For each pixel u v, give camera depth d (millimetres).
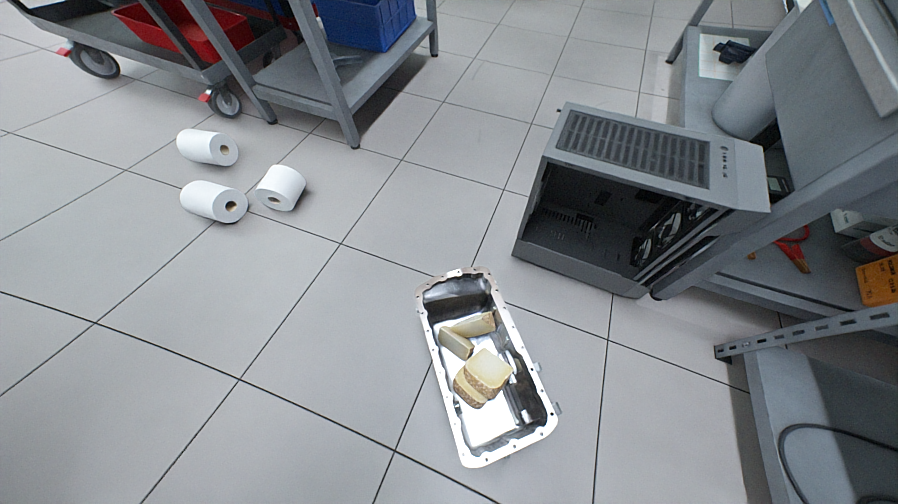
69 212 1053
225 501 665
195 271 944
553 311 895
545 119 1394
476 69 1615
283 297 902
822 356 852
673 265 730
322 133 1308
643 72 1620
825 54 626
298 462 696
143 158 1195
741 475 708
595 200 924
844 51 590
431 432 728
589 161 604
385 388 776
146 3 992
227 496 669
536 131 1347
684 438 737
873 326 553
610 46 1766
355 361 809
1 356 821
